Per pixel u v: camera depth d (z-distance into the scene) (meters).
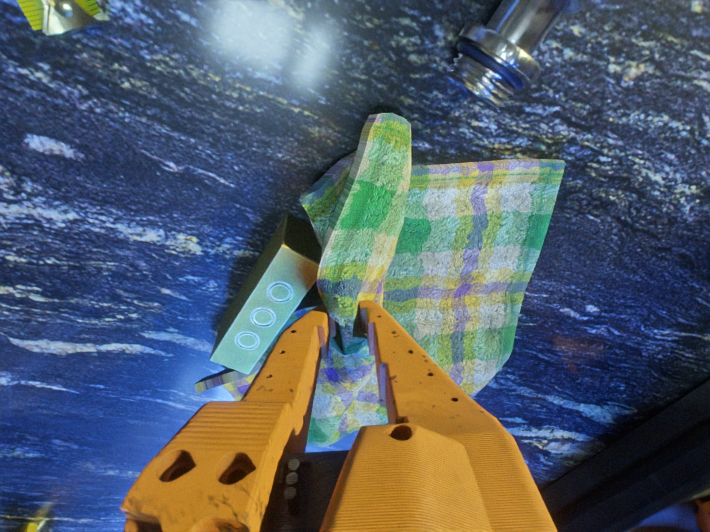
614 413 0.225
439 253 0.148
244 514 0.051
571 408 0.219
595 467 0.244
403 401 0.082
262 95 0.117
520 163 0.131
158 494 0.054
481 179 0.133
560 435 0.233
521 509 0.057
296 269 0.122
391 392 0.086
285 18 0.106
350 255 0.114
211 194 0.133
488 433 0.068
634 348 0.194
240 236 0.142
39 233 0.136
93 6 0.095
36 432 0.195
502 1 0.098
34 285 0.147
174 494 0.054
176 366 0.177
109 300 0.154
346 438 0.218
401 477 0.054
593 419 0.227
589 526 0.233
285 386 0.090
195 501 0.053
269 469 0.059
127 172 0.126
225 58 0.111
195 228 0.139
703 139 0.135
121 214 0.134
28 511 0.235
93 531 0.254
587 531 0.233
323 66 0.114
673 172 0.142
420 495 0.052
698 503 0.192
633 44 0.117
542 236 0.144
